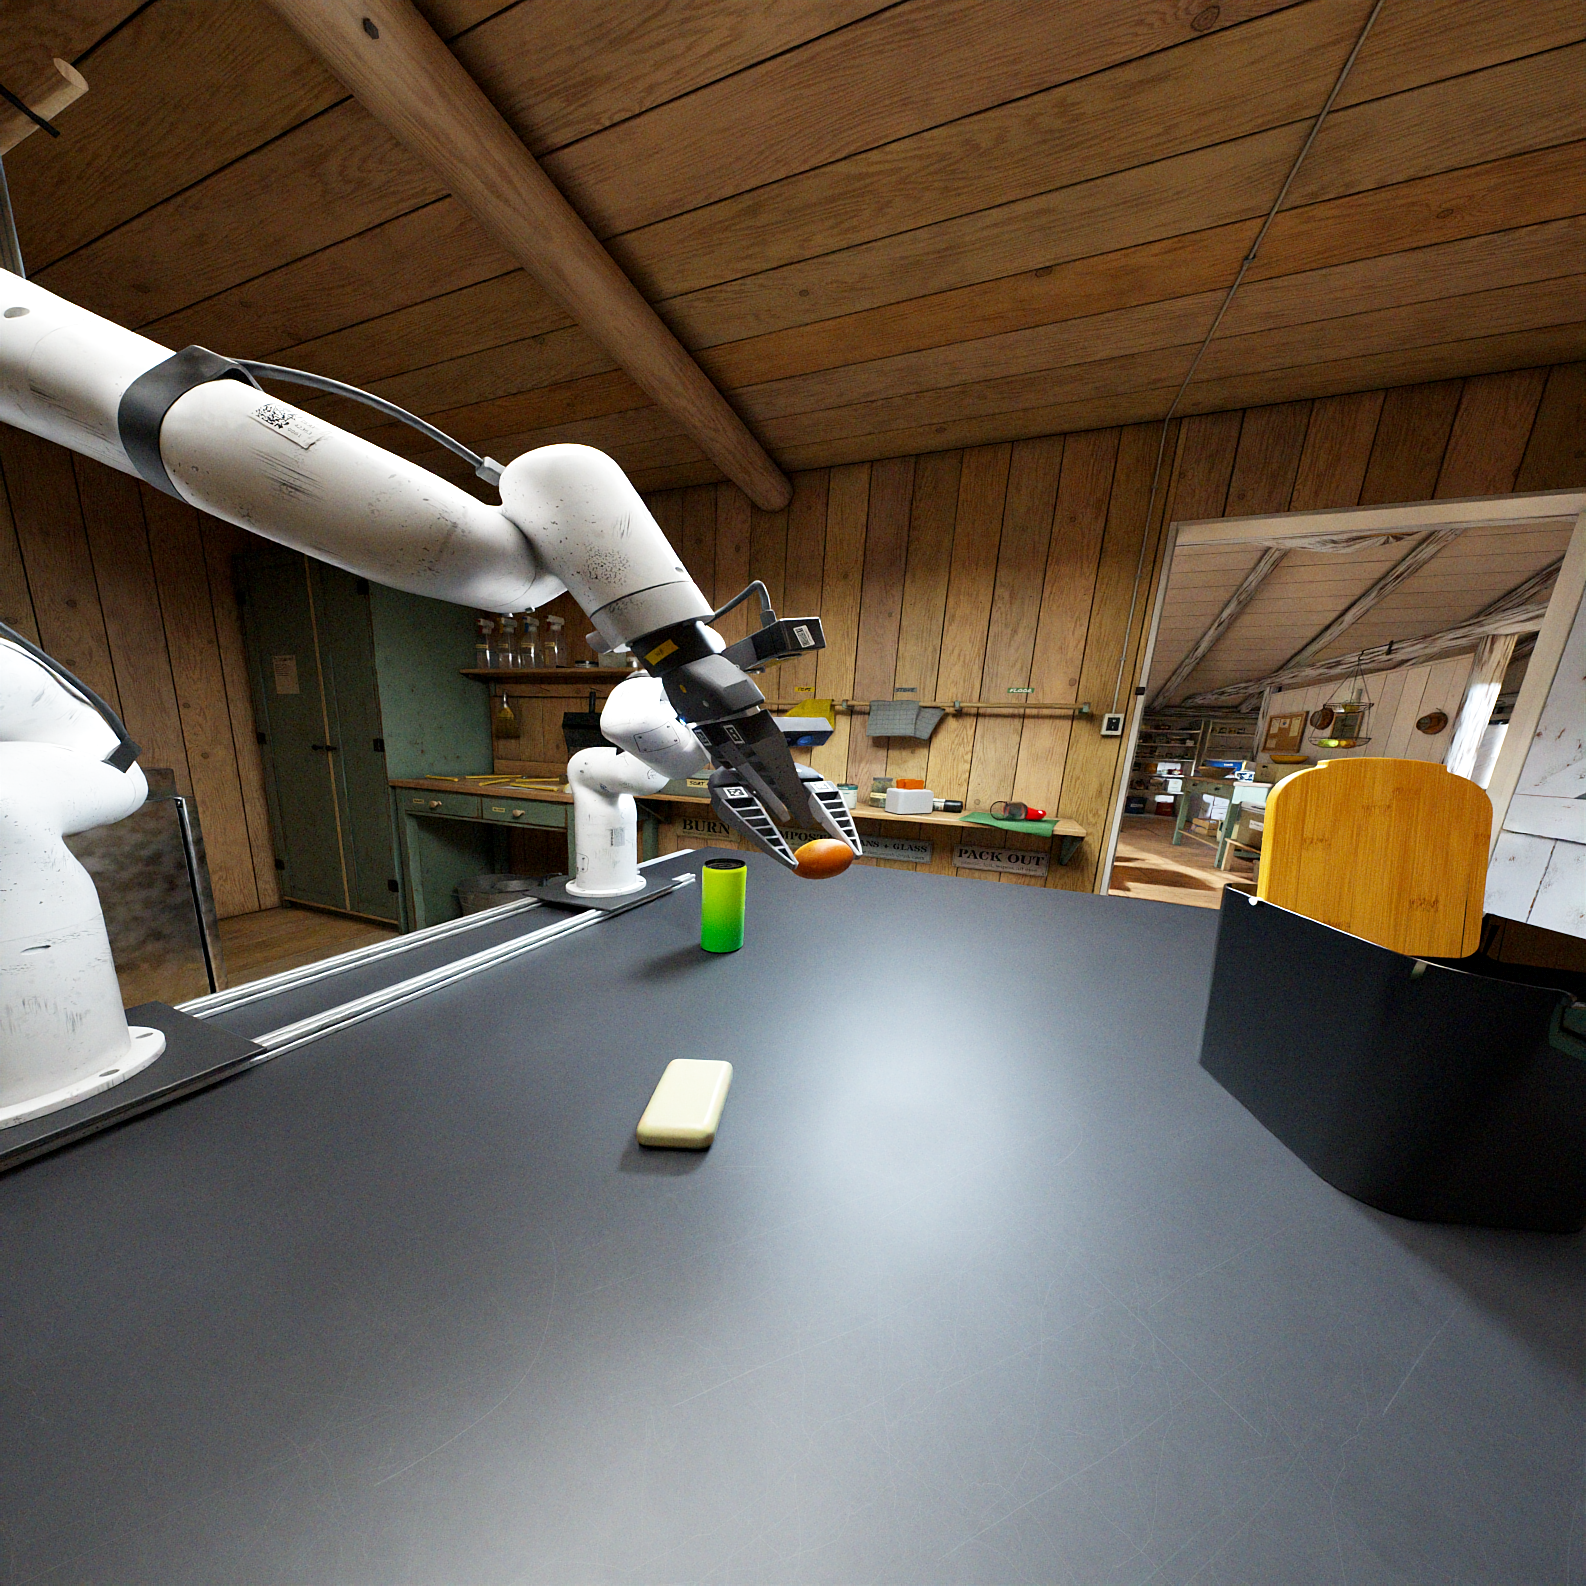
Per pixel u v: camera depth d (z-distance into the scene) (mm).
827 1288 263
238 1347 228
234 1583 166
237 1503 183
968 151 769
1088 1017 543
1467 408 1183
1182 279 962
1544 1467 206
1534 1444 213
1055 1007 561
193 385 218
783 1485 193
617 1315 247
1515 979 371
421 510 237
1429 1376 236
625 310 970
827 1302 256
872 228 890
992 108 718
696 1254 278
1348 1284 276
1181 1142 372
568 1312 247
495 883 2155
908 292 1013
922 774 1734
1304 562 4276
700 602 326
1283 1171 350
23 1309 240
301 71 706
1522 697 1305
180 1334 232
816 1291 261
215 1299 247
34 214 925
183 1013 449
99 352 235
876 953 687
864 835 1827
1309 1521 189
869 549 1669
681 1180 324
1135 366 1182
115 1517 179
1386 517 1295
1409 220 842
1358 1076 322
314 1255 269
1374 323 1041
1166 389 1253
